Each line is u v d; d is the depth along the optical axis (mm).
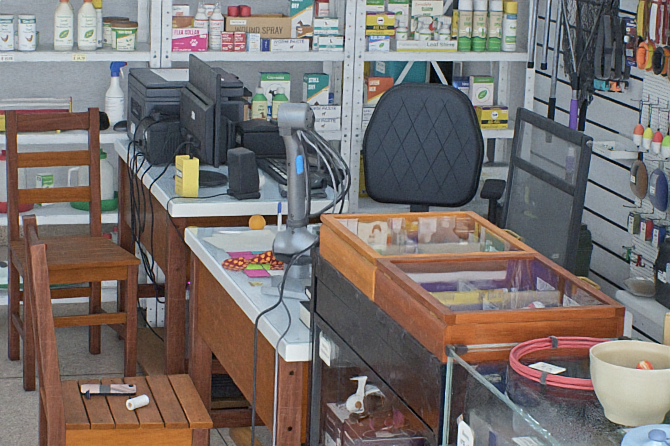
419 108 6528
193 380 5317
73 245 6374
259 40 6864
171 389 4812
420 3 7138
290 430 4313
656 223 6156
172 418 4579
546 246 4674
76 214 6819
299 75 8452
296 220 4573
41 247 4400
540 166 4744
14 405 6017
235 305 4783
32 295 4735
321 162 4667
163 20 6733
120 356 6615
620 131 6463
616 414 2840
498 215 6561
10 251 6410
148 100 6353
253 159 5714
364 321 3748
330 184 6248
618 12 6355
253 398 4433
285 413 4302
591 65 6489
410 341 3438
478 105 7218
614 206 6530
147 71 6623
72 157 6467
